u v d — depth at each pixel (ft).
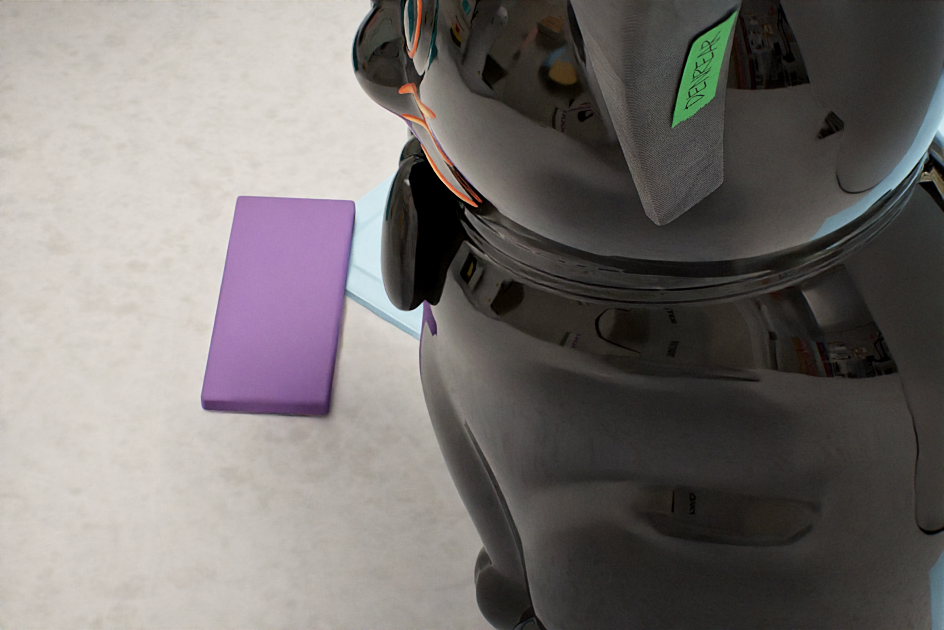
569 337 1.229
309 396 1.594
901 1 1.094
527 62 1.087
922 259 1.230
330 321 1.637
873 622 1.310
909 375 1.233
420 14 1.135
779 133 1.075
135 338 1.648
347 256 1.679
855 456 1.249
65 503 1.547
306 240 1.687
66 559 1.516
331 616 1.491
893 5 1.091
